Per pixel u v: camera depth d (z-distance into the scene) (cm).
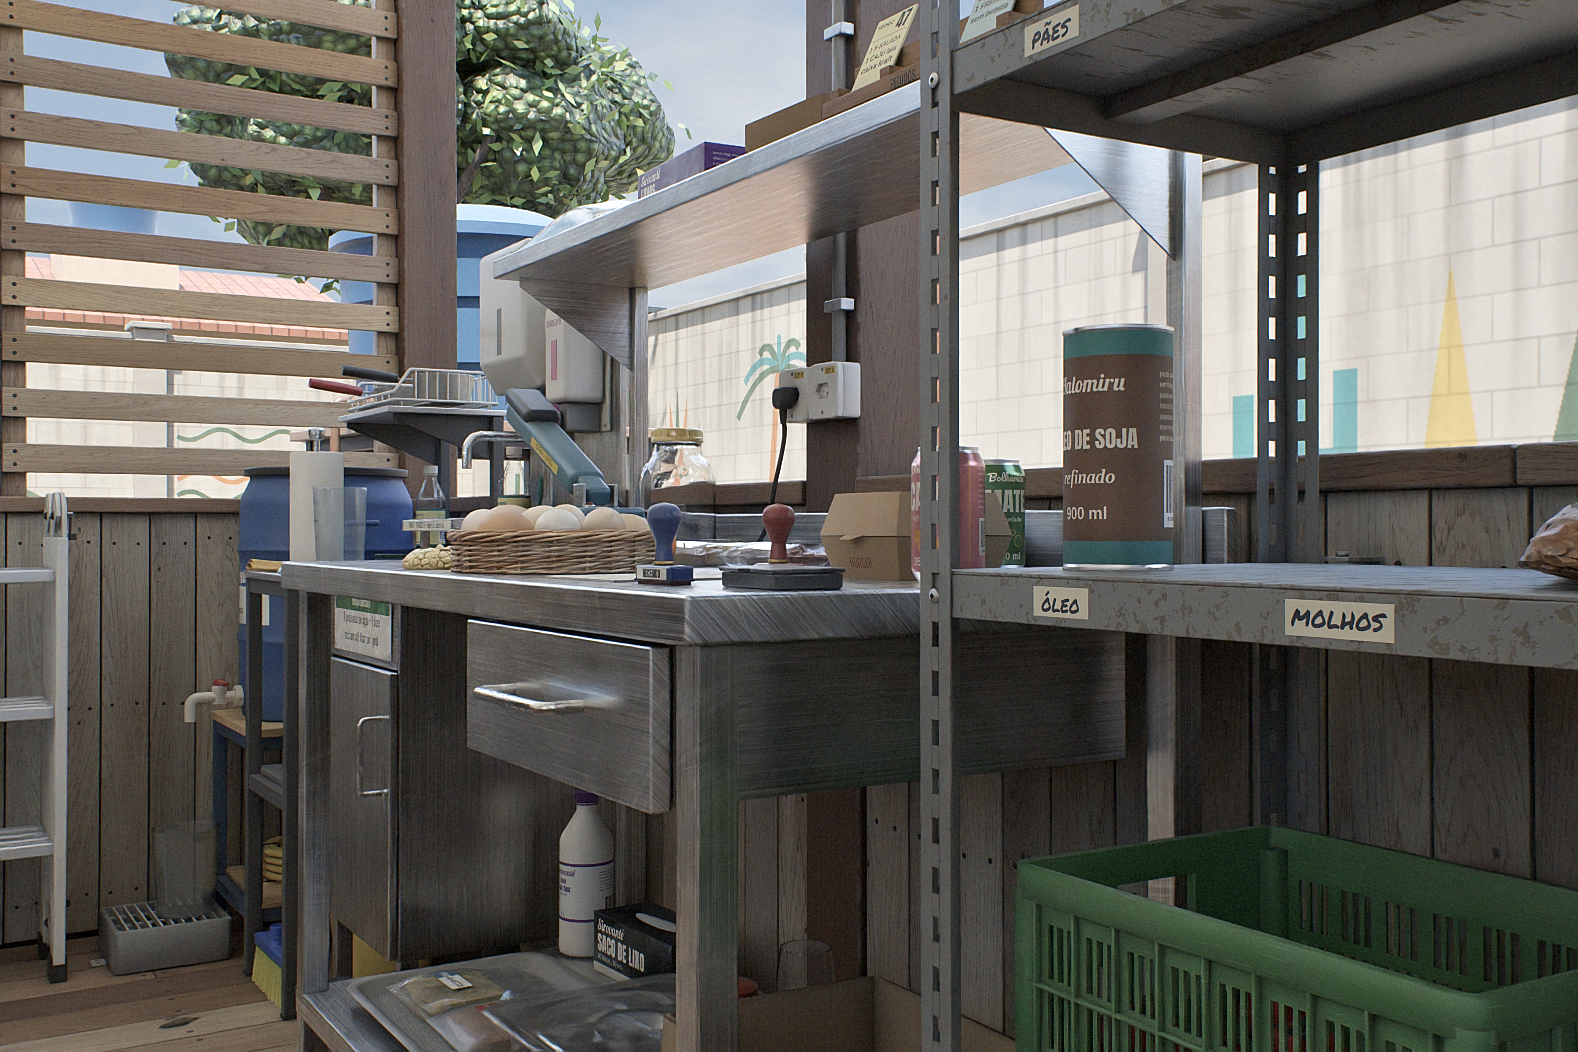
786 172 169.3
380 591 181.8
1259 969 97.1
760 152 169.8
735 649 118.8
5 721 308.1
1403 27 104.6
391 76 386.3
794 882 224.8
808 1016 163.6
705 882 117.4
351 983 218.1
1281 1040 96.5
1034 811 178.5
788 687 127.0
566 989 220.0
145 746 352.8
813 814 218.0
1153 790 146.2
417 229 385.5
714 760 117.8
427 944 243.7
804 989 163.4
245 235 1223.7
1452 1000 85.5
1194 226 146.4
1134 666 164.5
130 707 351.2
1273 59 112.5
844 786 130.0
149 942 318.2
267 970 302.2
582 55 1170.7
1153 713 146.2
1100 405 113.5
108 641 348.8
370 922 249.0
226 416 365.0
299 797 223.5
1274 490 139.4
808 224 198.4
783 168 167.5
